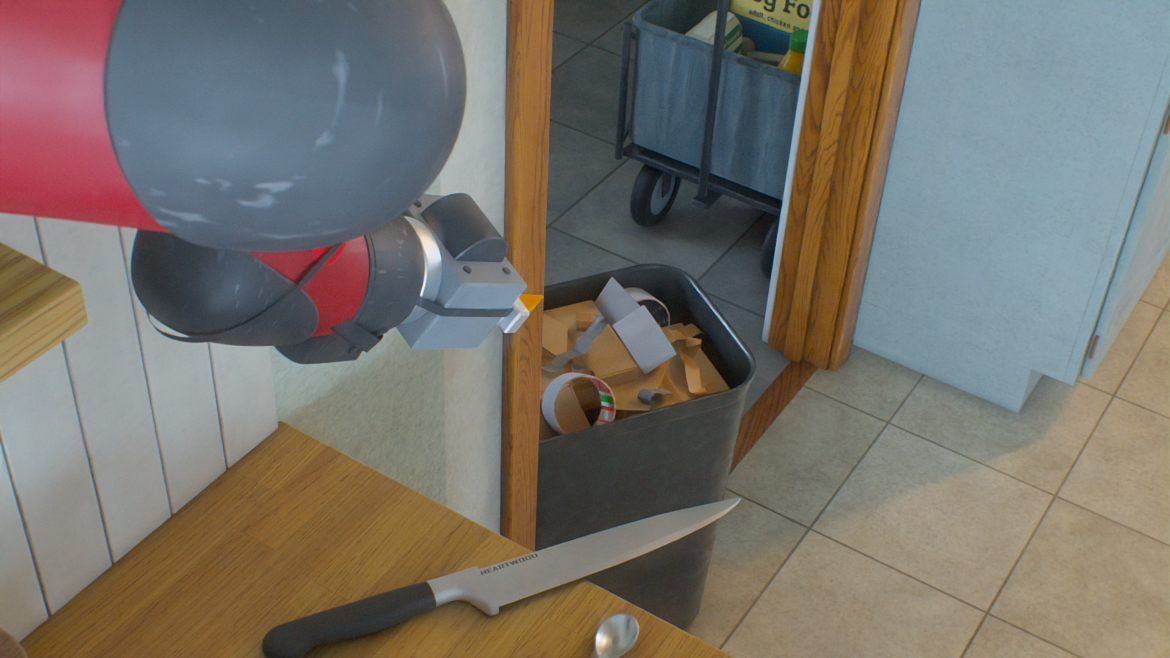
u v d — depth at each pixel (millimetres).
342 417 1413
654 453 2015
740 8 2958
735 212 3170
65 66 416
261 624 1151
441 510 1249
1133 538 2524
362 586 1184
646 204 3027
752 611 2366
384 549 1214
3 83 414
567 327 2110
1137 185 2383
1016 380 2705
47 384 1046
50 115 421
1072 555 2488
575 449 1946
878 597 2400
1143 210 2429
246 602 1166
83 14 416
